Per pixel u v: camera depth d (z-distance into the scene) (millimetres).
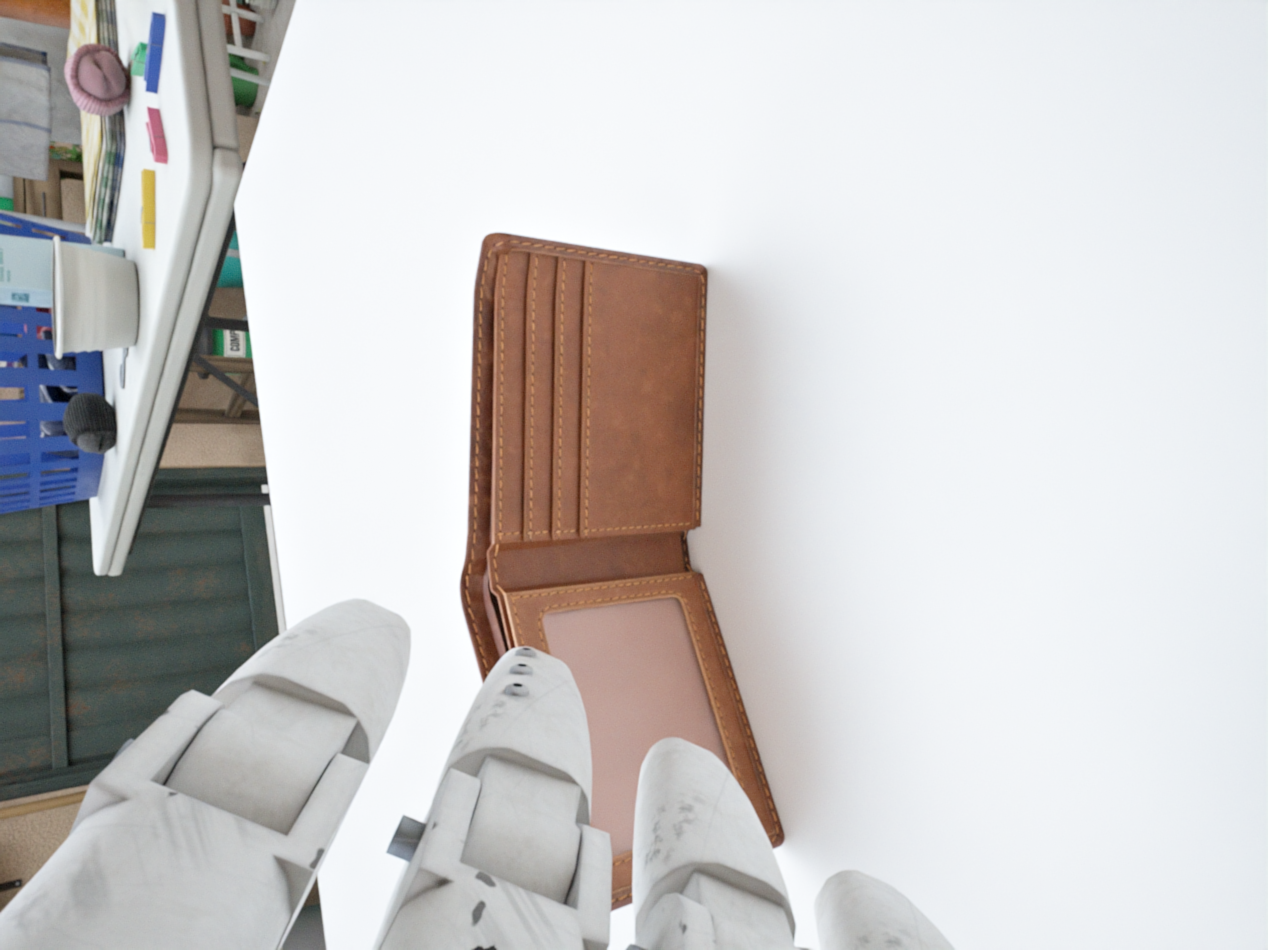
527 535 175
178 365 947
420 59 323
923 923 83
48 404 1227
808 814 174
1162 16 118
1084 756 129
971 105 141
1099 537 126
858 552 162
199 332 939
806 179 170
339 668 75
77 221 3381
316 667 73
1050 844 133
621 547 192
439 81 310
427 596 330
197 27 735
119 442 1143
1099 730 127
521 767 76
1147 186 120
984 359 140
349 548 403
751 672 186
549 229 250
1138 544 122
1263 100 109
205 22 743
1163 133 118
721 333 192
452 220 304
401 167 341
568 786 76
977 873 144
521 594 172
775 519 179
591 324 178
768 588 182
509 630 169
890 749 157
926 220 149
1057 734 132
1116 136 123
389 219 353
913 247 151
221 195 721
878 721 159
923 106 149
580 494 180
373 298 370
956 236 144
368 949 394
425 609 331
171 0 736
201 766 58
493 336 171
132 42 944
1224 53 112
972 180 141
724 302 191
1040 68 132
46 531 3020
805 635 173
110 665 2981
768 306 180
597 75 229
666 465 192
